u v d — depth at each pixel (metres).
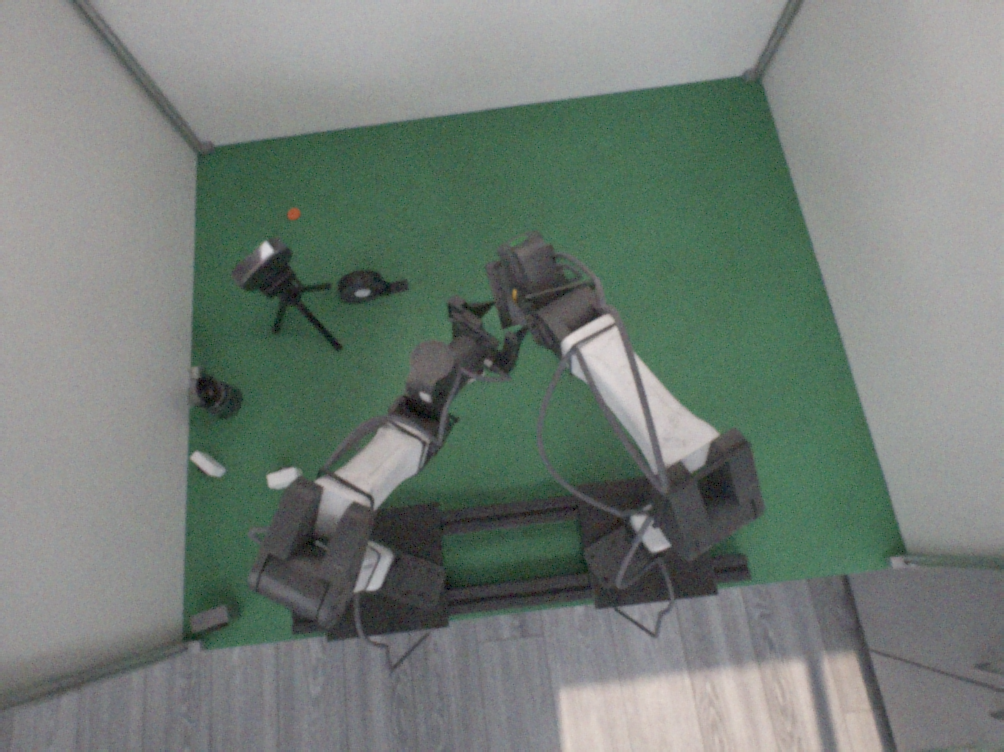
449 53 1.100
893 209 0.896
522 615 1.675
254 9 0.968
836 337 1.073
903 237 0.883
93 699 1.669
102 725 1.649
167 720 1.644
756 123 1.210
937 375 0.849
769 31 1.139
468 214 1.183
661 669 1.618
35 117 0.799
